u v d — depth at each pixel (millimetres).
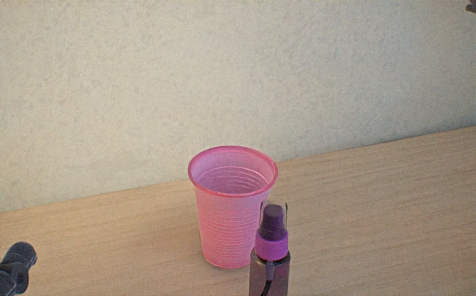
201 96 923
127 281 809
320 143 1001
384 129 1021
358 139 1016
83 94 878
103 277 813
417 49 984
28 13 822
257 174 829
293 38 926
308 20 922
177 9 869
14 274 604
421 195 923
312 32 930
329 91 972
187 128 935
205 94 923
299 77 951
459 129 1021
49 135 887
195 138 944
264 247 734
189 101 921
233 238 805
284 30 918
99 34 855
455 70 1015
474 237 873
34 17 826
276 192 919
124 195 907
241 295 800
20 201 911
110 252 839
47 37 839
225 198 778
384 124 1018
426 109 1028
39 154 893
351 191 924
